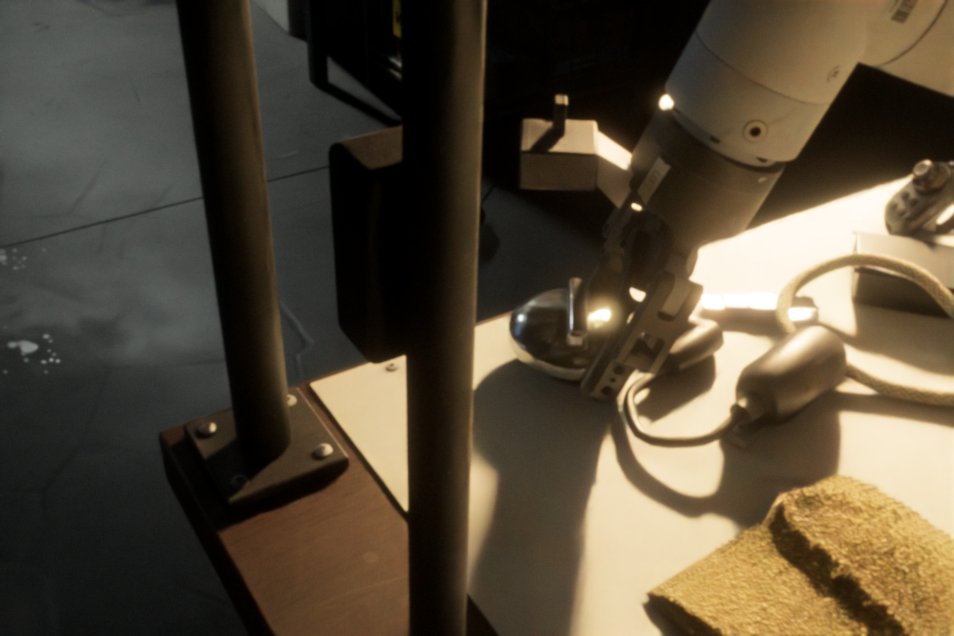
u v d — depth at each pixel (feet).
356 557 1.777
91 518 5.165
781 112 1.738
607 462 1.970
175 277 6.835
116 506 5.232
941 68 1.750
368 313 1.090
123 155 8.130
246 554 1.775
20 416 5.737
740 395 2.033
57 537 5.062
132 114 8.697
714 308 2.338
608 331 2.103
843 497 1.813
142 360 6.149
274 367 1.822
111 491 5.312
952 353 2.267
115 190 7.702
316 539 1.806
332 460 1.923
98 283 6.757
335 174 1.051
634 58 8.857
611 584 1.740
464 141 0.949
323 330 6.428
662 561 1.782
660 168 1.857
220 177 1.590
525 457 1.974
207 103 1.522
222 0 1.439
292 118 8.721
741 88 1.728
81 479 5.373
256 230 1.659
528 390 2.129
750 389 2.007
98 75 9.289
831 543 1.749
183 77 9.306
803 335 2.087
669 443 1.951
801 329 2.119
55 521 5.143
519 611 1.691
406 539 1.812
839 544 1.744
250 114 1.553
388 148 1.042
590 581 1.744
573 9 8.506
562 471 1.947
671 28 8.578
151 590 4.827
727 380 2.172
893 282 2.352
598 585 1.738
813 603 1.672
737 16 1.704
